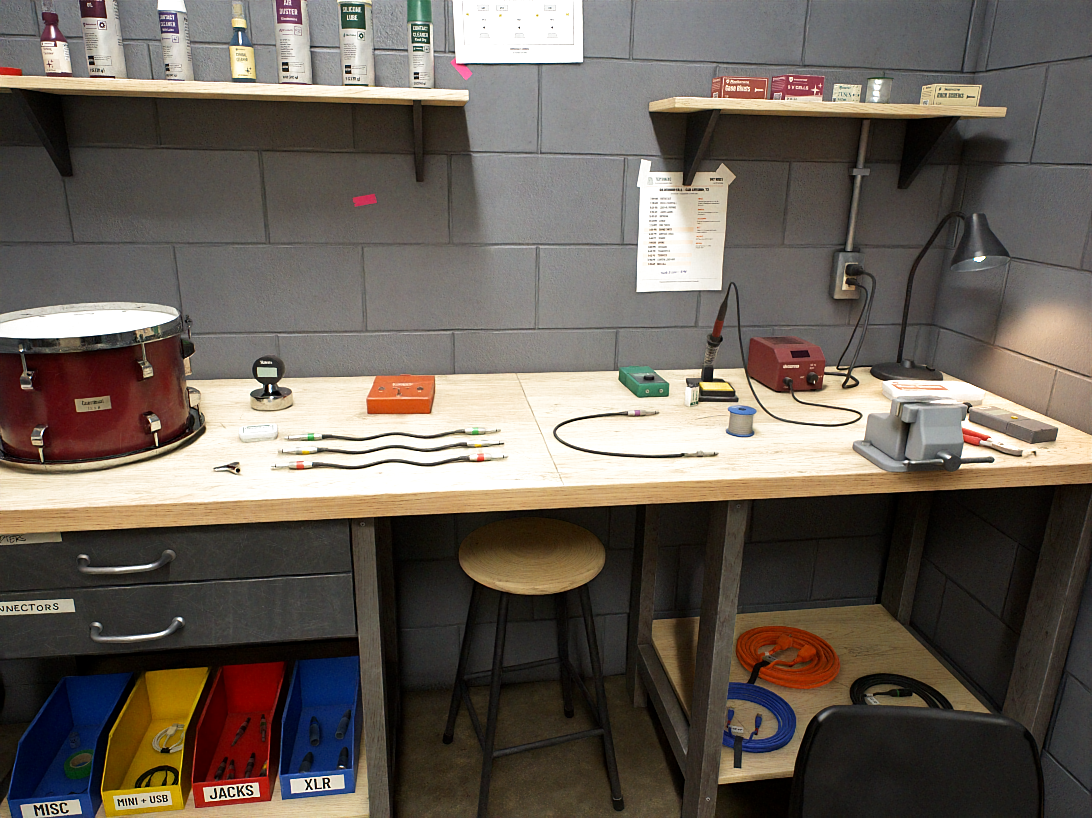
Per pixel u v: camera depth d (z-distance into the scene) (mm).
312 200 1759
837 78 1849
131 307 1539
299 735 1709
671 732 1805
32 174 1660
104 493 1231
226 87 1487
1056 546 1626
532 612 2175
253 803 1535
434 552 2074
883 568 2307
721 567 1463
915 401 1353
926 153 1835
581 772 1922
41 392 1272
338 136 1726
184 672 1722
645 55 1769
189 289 1779
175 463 1353
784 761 1669
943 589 2067
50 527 1187
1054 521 1630
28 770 1526
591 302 1928
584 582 1625
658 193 1868
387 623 1956
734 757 1673
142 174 1692
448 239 1830
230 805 1529
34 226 1692
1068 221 1633
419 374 1919
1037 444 1530
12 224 1684
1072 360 1633
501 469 1356
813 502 2201
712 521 1503
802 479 1358
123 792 1485
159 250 1744
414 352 1900
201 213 1733
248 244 1768
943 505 2058
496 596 2142
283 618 1343
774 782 1904
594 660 1726
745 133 1857
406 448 1436
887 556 2296
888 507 2244
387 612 1946
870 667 1984
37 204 1679
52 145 1581
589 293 1920
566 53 1740
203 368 1837
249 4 1624
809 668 1942
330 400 1709
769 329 2020
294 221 1767
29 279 1723
